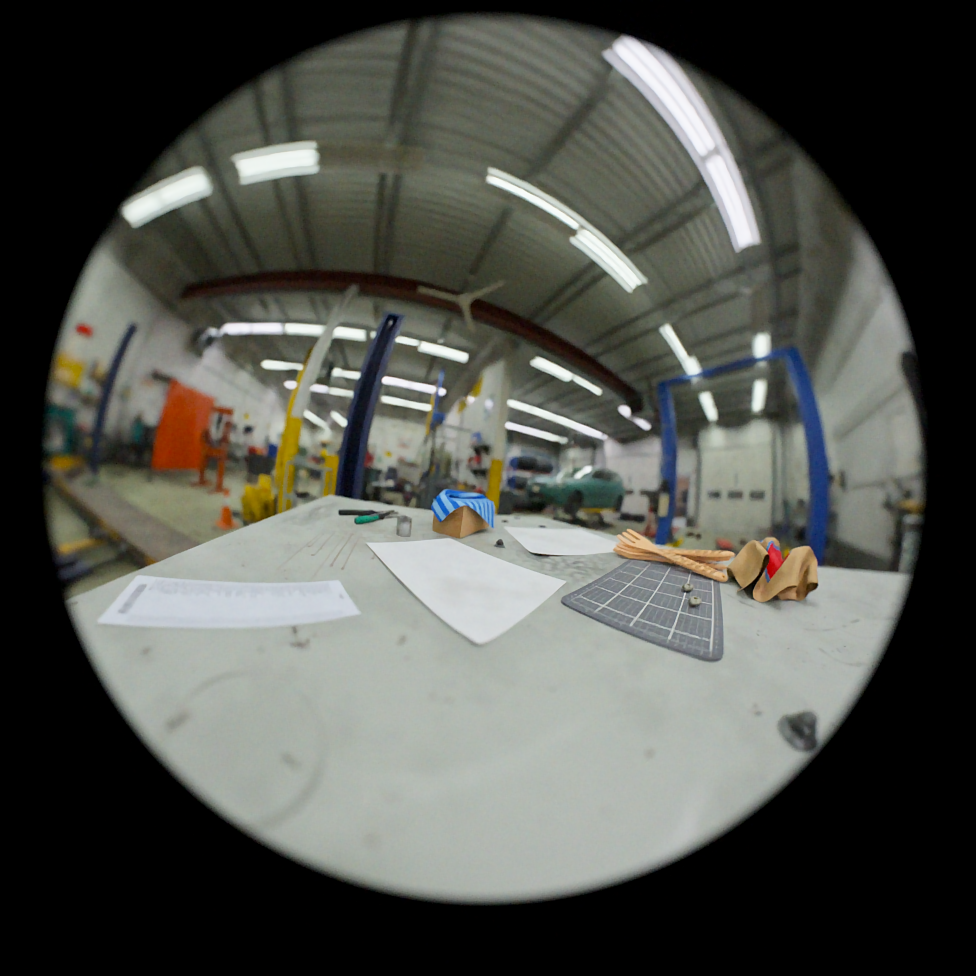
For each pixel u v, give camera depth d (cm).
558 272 253.1
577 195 101.7
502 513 378.1
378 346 135.6
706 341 238.9
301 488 461.2
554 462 1324.9
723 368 193.7
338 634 10.1
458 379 755.8
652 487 682.2
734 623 6.5
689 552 25.9
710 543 274.1
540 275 266.7
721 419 411.5
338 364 544.1
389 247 207.6
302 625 8.9
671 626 11.3
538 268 254.4
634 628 13.3
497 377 403.2
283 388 655.1
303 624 9.1
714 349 248.1
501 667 10.7
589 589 24.4
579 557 40.7
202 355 149.8
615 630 14.1
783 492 164.2
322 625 10.2
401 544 37.2
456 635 14.5
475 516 56.8
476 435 396.2
